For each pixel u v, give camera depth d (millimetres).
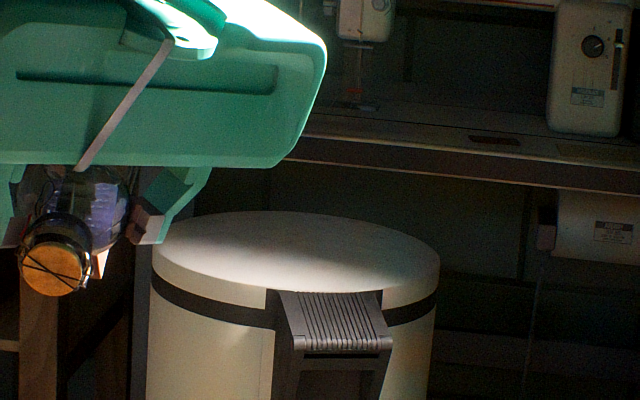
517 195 2551
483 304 2610
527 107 2370
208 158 682
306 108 700
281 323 1631
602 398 2617
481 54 2500
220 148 683
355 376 1664
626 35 2100
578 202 2285
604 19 2097
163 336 1757
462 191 2566
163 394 1770
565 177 1977
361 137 2021
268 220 1884
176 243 1770
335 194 2605
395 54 2525
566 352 2450
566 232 2288
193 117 662
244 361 1681
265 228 1840
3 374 2801
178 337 1729
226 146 685
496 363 2476
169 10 644
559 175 1977
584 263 2560
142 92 634
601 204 2280
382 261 1740
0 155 603
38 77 597
